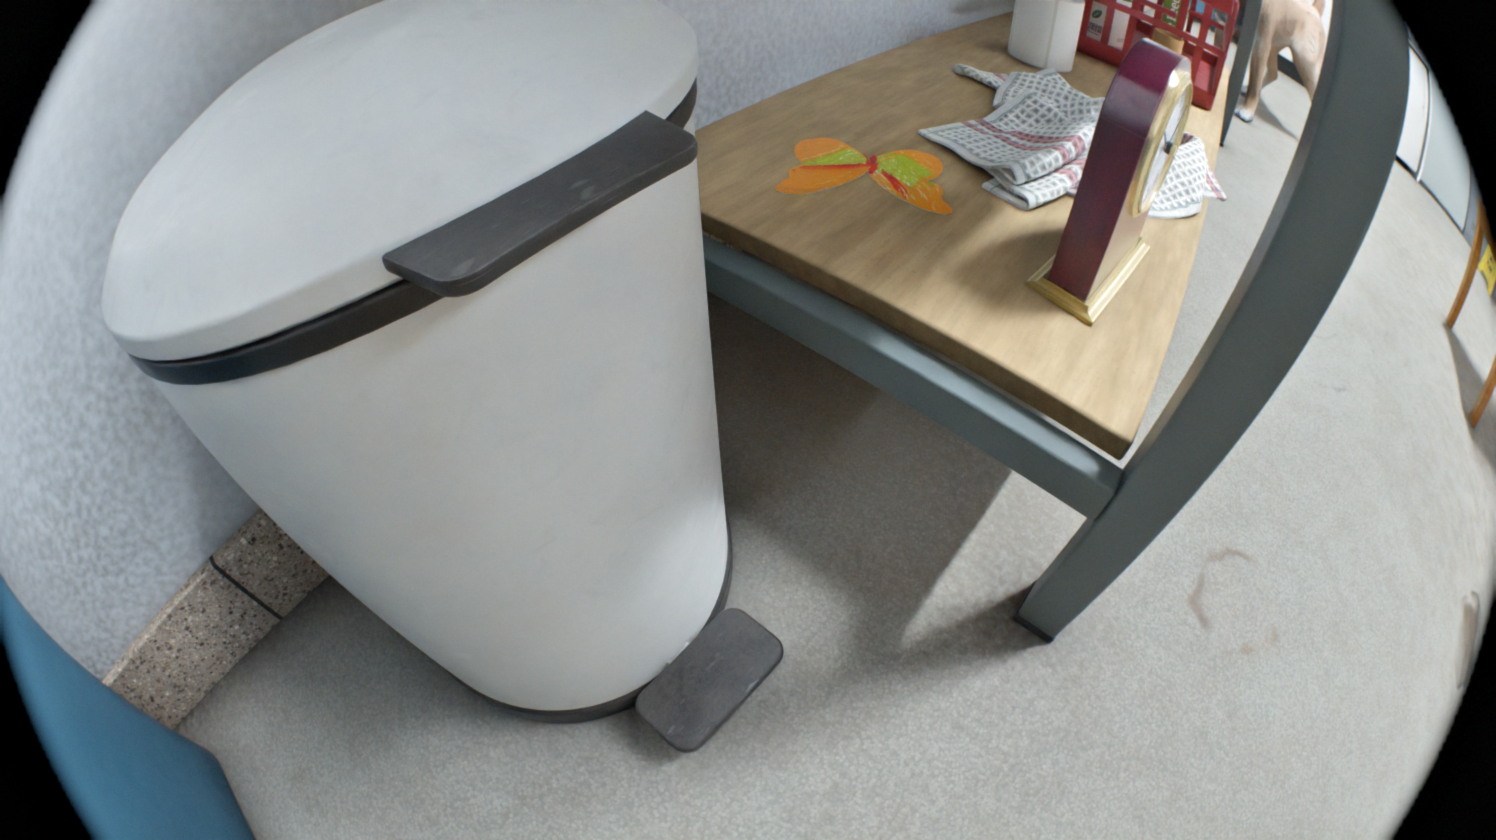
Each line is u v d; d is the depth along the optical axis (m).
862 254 0.380
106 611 0.260
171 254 0.102
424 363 0.141
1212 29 2.091
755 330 0.610
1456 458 0.456
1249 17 0.748
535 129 0.129
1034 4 0.588
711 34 0.489
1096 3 0.680
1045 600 0.378
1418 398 0.537
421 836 0.320
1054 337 0.333
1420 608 0.342
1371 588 0.379
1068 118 0.478
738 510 0.485
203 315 0.103
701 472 0.299
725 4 0.479
